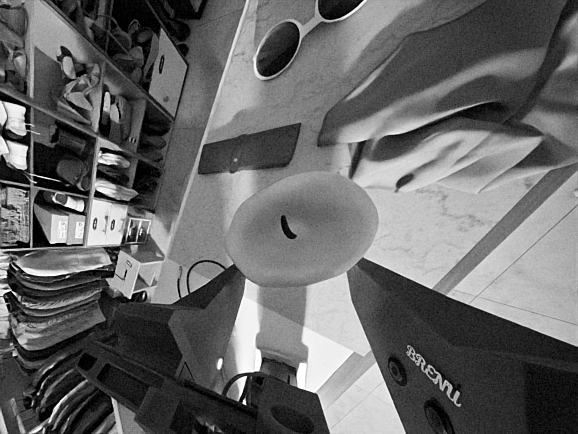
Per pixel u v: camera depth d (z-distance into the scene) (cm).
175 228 48.0
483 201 20.6
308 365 33.2
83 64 99.8
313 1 27.1
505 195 19.8
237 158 34.5
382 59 23.8
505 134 17.4
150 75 114.9
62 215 111.9
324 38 26.9
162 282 53.2
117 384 7.7
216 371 8.7
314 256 6.9
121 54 110.2
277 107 31.3
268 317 36.4
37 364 143.1
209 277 43.3
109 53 122.3
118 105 136.0
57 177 120.3
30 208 95.4
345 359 29.9
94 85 98.5
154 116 142.3
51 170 116.1
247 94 33.9
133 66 113.3
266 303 36.1
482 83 18.4
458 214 21.7
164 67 119.2
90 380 8.5
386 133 22.7
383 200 25.2
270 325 36.4
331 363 31.1
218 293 8.1
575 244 59.1
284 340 35.1
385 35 23.5
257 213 7.4
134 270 139.0
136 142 129.1
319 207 6.4
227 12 113.2
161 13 124.1
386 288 5.8
